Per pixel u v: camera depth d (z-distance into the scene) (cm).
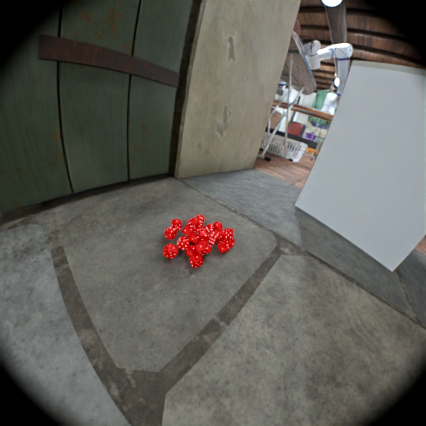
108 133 28.9
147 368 11.6
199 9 27.4
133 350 12.5
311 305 20.7
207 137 52.2
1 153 15.2
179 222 28.8
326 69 320.1
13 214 21.3
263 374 12.7
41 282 14.6
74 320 13.0
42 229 21.0
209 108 46.3
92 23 15.8
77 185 28.3
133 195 36.6
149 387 10.3
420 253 45.5
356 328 17.9
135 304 16.4
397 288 26.1
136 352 12.4
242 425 8.8
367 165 33.9
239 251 28.0
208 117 47.9
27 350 8.8
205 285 20.8
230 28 34.6
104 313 14.5
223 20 31.7
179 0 22.6
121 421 7.5
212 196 45.5
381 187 32.0
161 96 34.1
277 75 63.0
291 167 135.0
